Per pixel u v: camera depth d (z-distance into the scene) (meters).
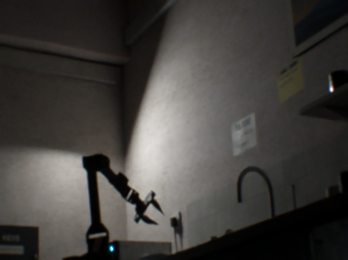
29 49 4.679
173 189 4.251
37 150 4.555
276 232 2.442
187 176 4.121
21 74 4.628
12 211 4.369
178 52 4.341
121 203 4.780
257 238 2.526
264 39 3.578
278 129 3.416
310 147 3.202
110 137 4.861
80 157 4.704
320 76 3.184
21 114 4.559
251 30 3.684
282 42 3.447
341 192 2.134
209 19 4.058
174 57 4.380
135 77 4.835
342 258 2.106
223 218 3.743
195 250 2.824
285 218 2.353
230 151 3.757
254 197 3.521
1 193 4.360
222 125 3.846
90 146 4.763
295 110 3.316
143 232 4.539
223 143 3.822
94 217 2.990
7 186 4.391
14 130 4.507
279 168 3.368
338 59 3.091
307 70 3.266
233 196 3.680
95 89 4.892
